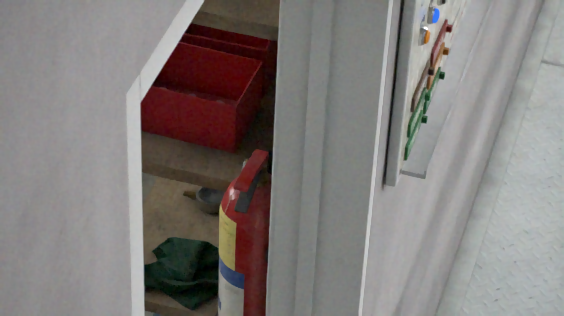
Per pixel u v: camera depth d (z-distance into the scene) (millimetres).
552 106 4620
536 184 4359
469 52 2927
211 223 3446
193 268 3299
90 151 1195
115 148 1251
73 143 1156
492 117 4247
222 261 2891
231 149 3055
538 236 4202
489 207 4274
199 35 3336
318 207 2572
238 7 2793
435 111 2793
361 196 2542
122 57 1218
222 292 2936
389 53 2410
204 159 3044
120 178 1280
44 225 1135
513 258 4135
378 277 2833
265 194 2792
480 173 4273
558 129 4542
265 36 2772
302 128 2494
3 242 1067
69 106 1131
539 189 4343
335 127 2474
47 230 1144
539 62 4771
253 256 2835
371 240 2655
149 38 1272
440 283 3901
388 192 2721
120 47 1209
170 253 3347
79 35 1118
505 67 4287
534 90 4674
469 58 2896
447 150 3420
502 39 4037
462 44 2945
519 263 4122
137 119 1288
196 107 3020
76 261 1220
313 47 2379
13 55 1012
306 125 2472
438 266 3769
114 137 1242
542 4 5000
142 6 1237
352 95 2427
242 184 2700
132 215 1333
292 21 2377
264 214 2788
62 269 1193
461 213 4018
